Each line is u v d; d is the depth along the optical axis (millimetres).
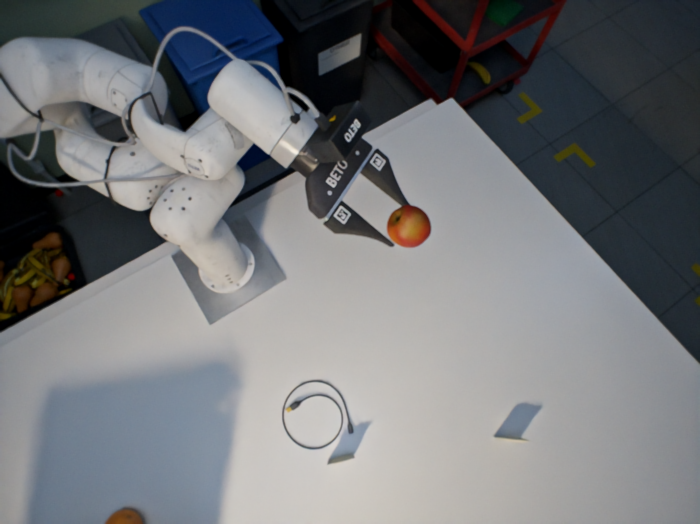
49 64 544
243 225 978
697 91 2178
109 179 648
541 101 2121
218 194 675
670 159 2021
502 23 1597
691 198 1949
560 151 2017
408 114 1121
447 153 1077
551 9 1615
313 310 921
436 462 822
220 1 1426
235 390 857
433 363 889
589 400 872
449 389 871
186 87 1555
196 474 801
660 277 1803
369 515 786
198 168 551
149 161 668
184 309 912
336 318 916
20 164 1653
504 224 1011
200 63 1328
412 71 1898
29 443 810
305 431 834
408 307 930
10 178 1545
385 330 910
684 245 1861
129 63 586
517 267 972
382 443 831
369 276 953
